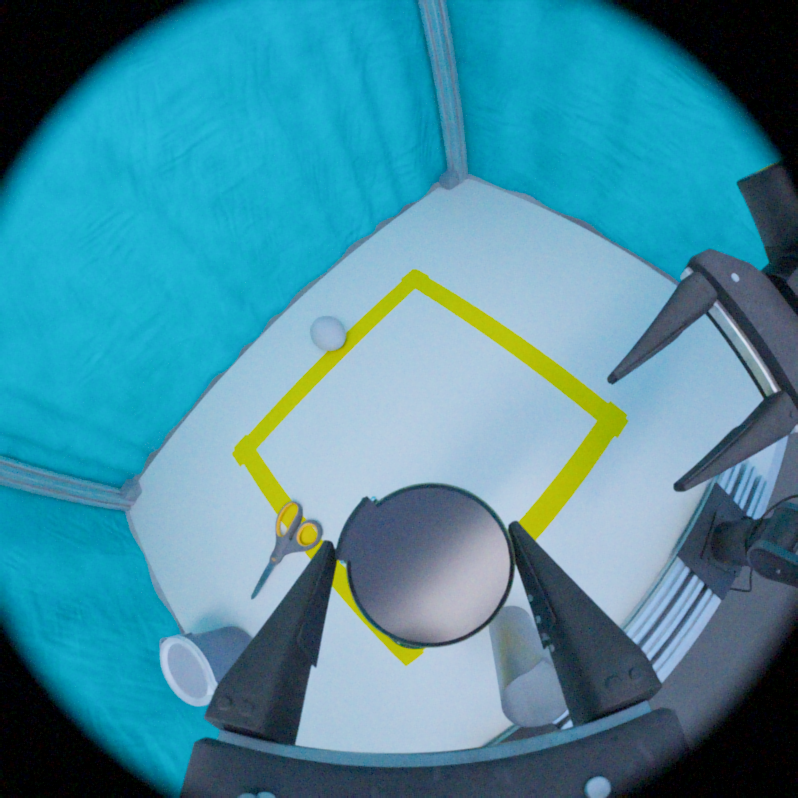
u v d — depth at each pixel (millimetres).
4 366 258
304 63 322
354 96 428
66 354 352
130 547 522
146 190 317
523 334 534
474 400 512
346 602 438
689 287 128
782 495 866
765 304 103
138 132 245
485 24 315
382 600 115
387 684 377
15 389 289
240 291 574
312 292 678
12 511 287
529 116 468
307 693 387
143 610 428
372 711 361
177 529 544
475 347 545
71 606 291
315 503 507
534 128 488
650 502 390
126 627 358
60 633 232
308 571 118
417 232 680
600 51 247
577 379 485
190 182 359
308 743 346
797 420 86
